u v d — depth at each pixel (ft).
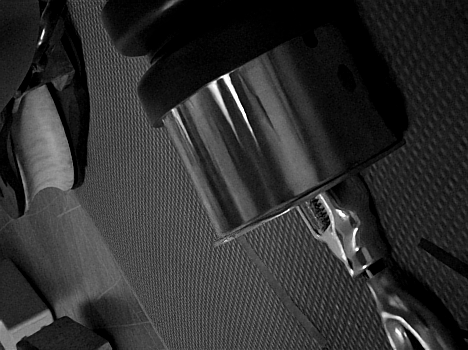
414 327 0.615
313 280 0.779
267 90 0.519
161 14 0.527
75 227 1.446
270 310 0.887
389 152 0.532
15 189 1.151
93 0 0.970
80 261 1.509
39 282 1.910
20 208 1.183
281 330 0.883
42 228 1.667
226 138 0.527
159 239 1.095
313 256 0.761
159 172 1.003
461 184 0.552
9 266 2.057
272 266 0.841
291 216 0.768
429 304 0.635
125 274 1.279
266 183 0.522
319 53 0.530
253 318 0.933
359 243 0.638
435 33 0.517
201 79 0.520
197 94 0.531
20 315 1.895
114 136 1.088
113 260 1.326
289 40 0.518
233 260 0.918
